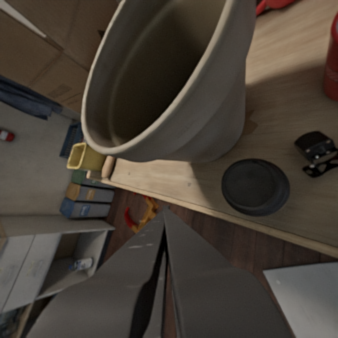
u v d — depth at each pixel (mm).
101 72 283
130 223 1676
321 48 270
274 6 320
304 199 230
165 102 353
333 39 181
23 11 278
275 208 164
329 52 196
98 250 1836
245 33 135
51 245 1471
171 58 302
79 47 337
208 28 242
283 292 893
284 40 308
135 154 167
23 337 1762
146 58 300
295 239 226
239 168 186
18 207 1757
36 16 289
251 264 1006
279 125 272
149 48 290
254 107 306
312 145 209
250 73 331
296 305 858
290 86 280
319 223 217
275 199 159
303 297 850
